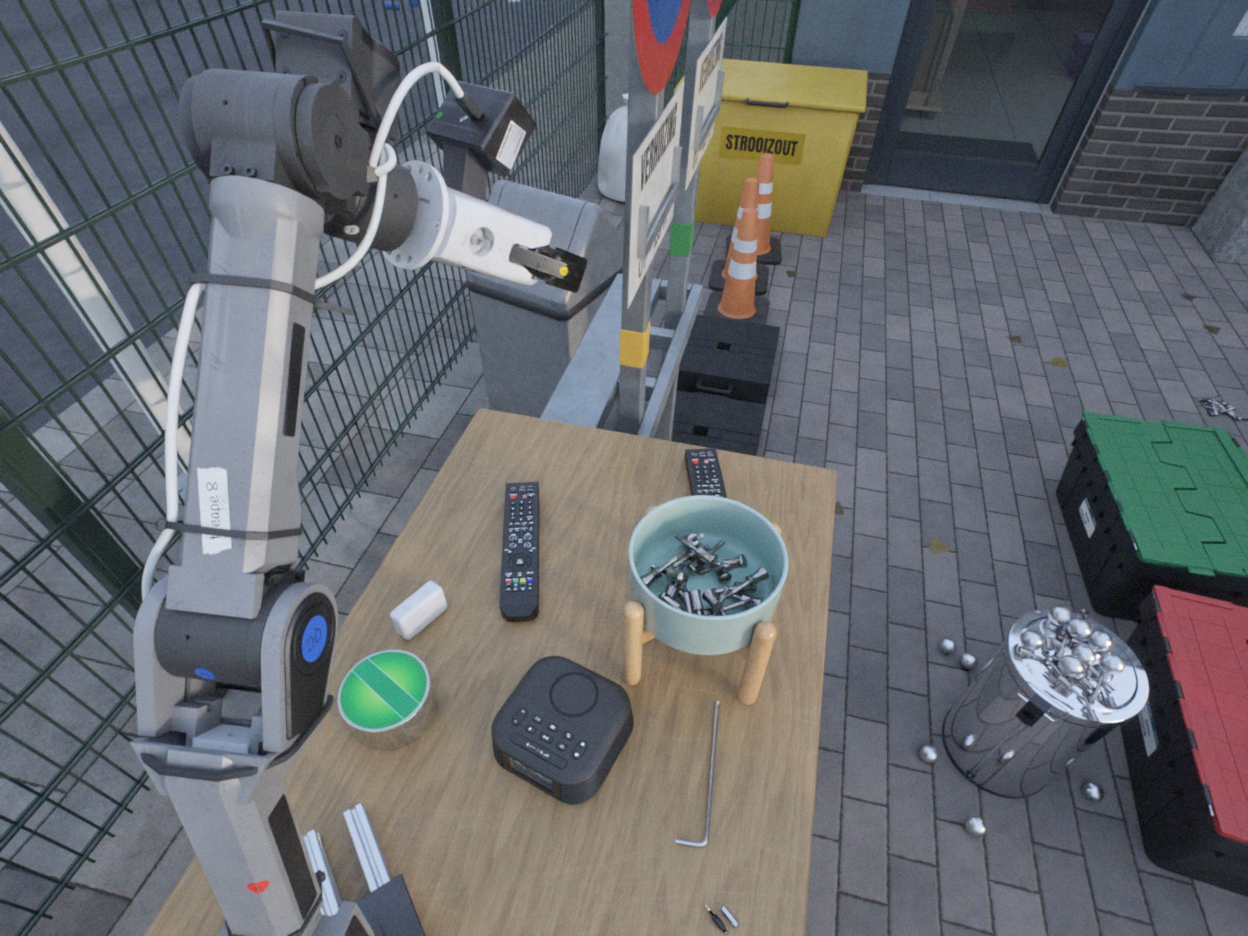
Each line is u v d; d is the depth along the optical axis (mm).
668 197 1036
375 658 775
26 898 1426
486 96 485
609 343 1438
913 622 1927
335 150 367
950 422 2532
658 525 791
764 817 711
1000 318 3032
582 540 964
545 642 850
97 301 1729
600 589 907
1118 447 2008
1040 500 2264
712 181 3458
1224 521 1813
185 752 354
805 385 2669
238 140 346
